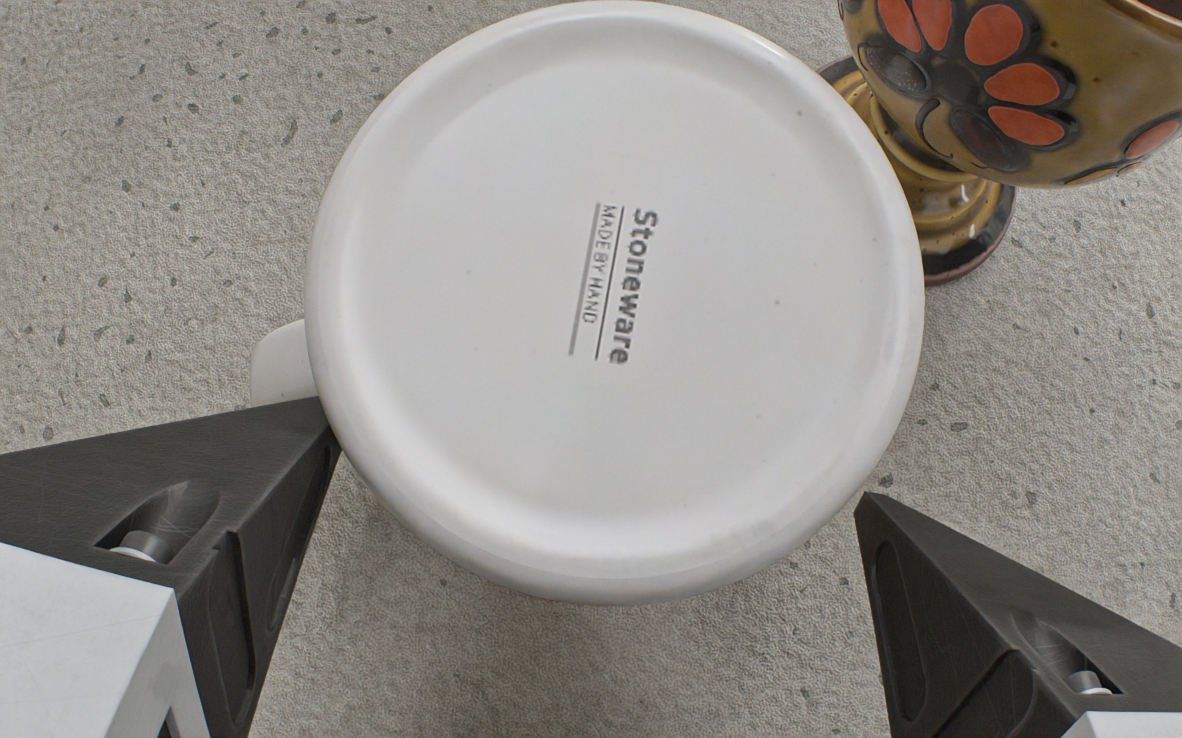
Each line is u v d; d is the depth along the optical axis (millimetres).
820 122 109
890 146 193
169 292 231
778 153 110
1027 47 109
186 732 67
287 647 218
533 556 101
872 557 126
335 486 223
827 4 240
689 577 102
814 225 108
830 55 237
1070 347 225
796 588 218
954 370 225
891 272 105
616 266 108
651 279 108
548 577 102
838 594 218
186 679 66
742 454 105
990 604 96
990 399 223
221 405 227
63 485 75
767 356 106
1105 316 226
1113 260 228
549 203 109
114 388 228
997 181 149
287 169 235
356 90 238
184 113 239
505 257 108
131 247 233
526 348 107
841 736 213
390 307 108
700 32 110
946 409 223
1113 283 227
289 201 234
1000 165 138
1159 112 112
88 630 56
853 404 104
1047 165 133
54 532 66
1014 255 229
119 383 228
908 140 189
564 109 111
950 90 128
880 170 107
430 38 240
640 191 109
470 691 216
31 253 234
